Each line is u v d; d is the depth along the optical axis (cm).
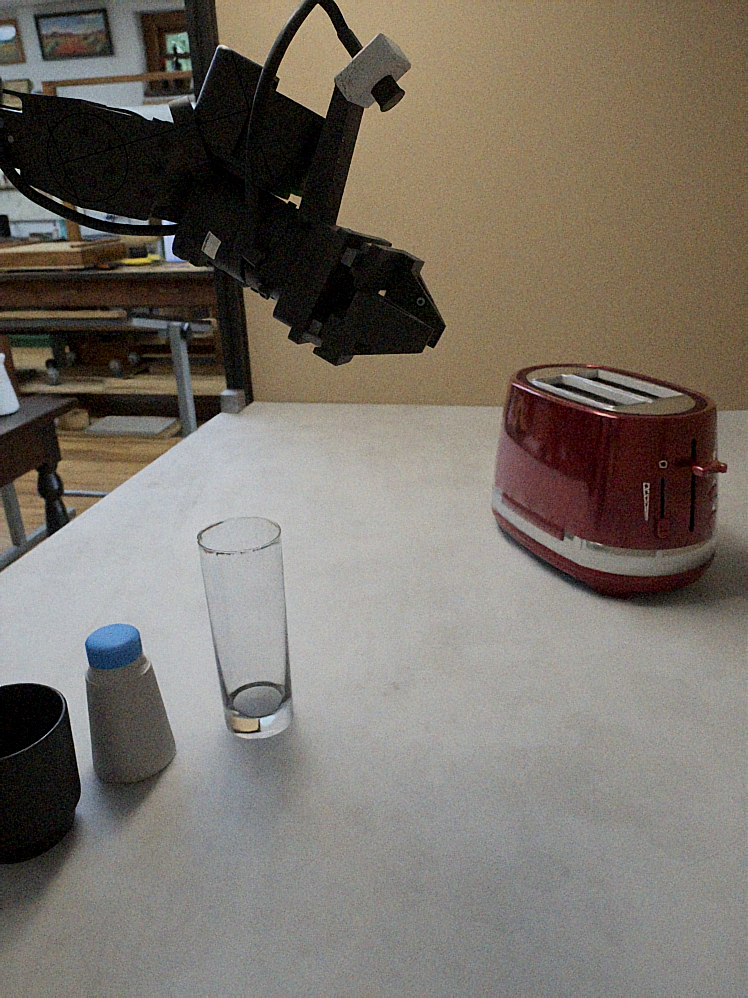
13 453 205.2
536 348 142.0
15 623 79.8
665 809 53.4
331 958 44.1
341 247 43.8
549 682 67.1
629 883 47.9
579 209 131.9
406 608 79.6
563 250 134.9
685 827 51.8
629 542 76.1
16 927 46.7
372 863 50.1
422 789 56.0
